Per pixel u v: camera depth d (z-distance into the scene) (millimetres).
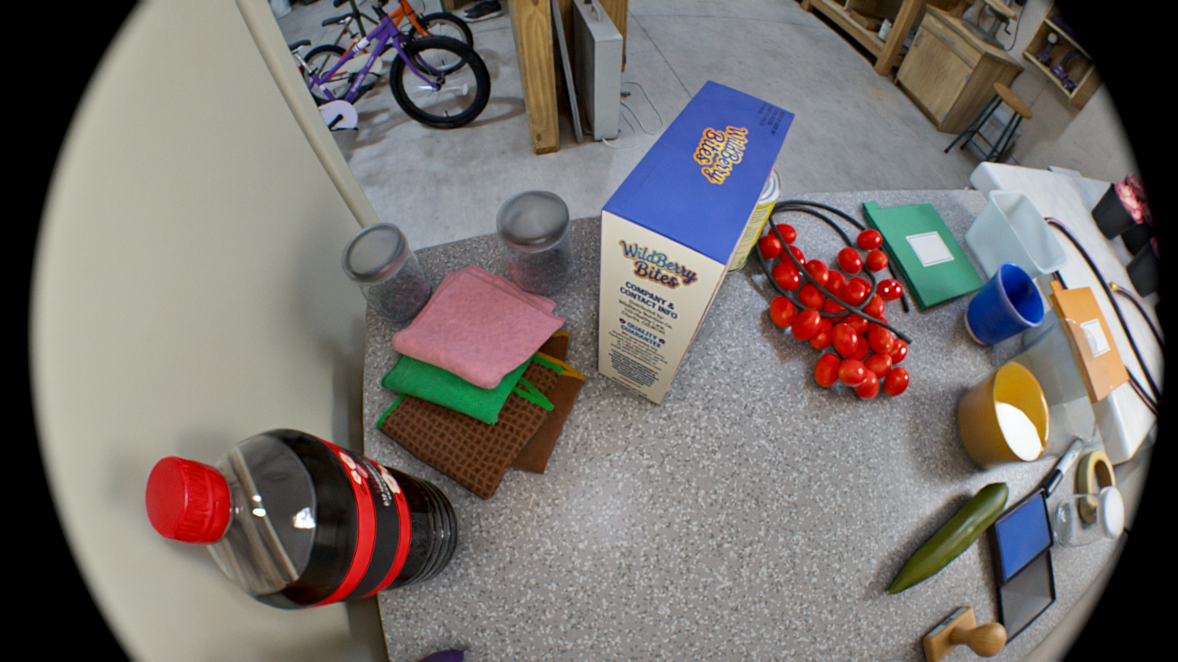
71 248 96
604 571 290
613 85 1551
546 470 324
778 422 341
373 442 330
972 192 495
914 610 259
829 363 339
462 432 321
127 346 136
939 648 225
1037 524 264
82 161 96
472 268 406
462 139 1841
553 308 385
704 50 2282
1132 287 432
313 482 139
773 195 323
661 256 187
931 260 411
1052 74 1222
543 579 286
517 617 273
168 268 173
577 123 1728
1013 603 240
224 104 219
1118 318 394
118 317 130
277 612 202
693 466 326
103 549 90
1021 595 241
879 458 323
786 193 1699
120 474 115
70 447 87
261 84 267
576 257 414
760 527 303
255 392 253
